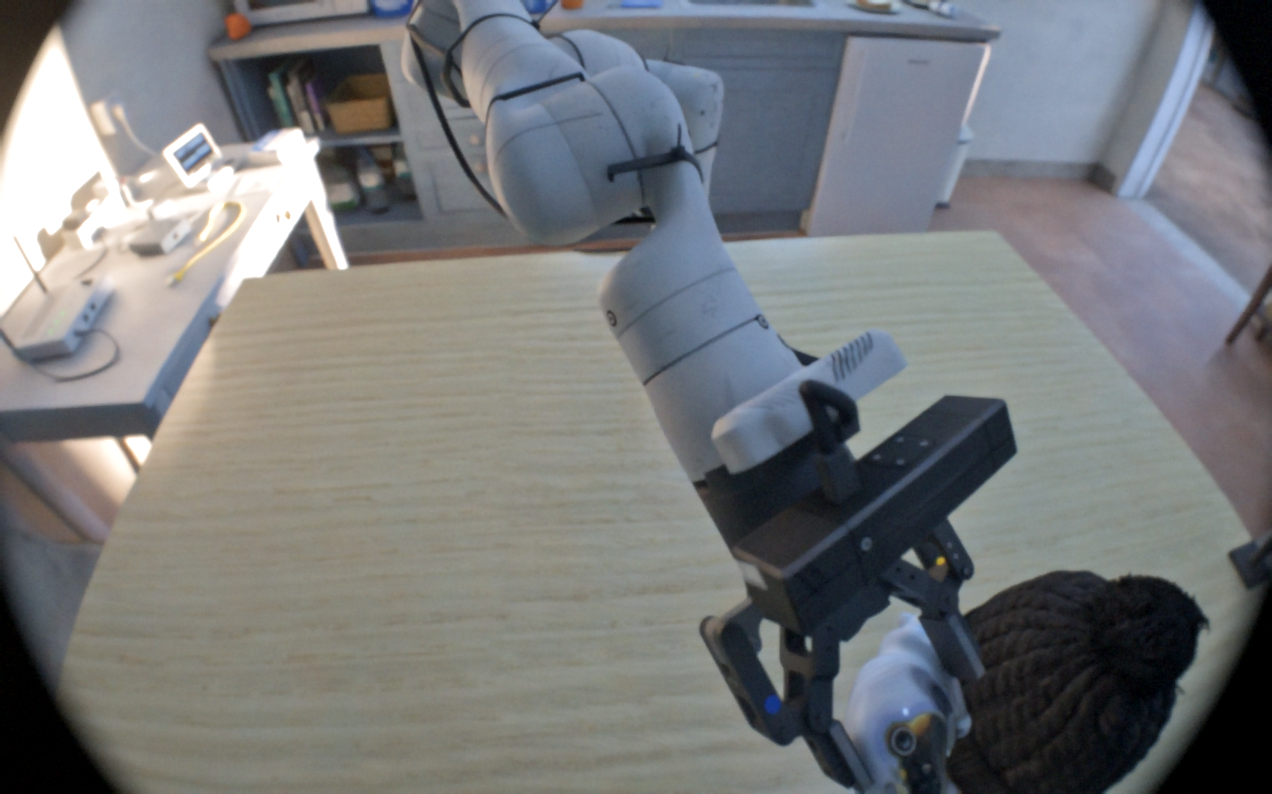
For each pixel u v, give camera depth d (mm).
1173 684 343
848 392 218
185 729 500
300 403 810
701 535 672
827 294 999
